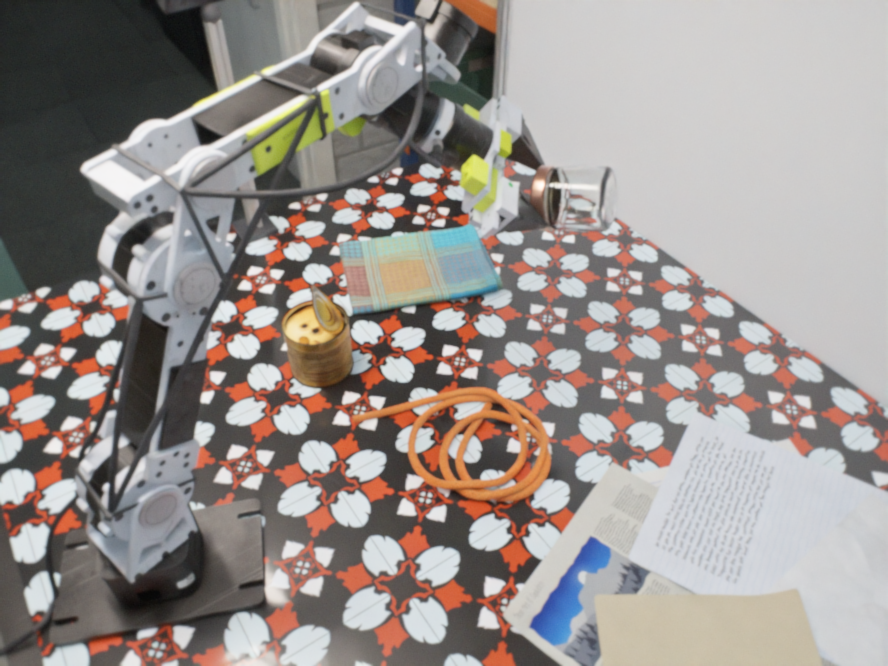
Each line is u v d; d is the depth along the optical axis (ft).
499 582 2.499
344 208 4.138
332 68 2.034
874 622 2.405
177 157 1.881
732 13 3.005
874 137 2.709
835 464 2.891
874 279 2.934
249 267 3.731
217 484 2.767
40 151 9.967
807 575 2.528
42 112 10.800
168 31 12.718
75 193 9.218
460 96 6.052
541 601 2.448
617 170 3.965
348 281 3.582
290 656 2.299
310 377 3.088
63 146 10.075
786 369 3.274
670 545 2.607
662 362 3.291
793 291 3.296
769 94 3.009
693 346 3.371
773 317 3.452
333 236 3.940
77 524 2.626
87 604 2.372
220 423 2.983
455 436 2.960
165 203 1.698
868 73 2.634
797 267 3.227
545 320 3.482
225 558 2.506
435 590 2.473
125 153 1.723
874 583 2.511
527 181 4.386
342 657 2.301
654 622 2.399
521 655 2.317
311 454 2.879
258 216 1.900
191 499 2.715
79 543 2.542
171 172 1.674
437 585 2.487
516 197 2.408
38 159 9.811
